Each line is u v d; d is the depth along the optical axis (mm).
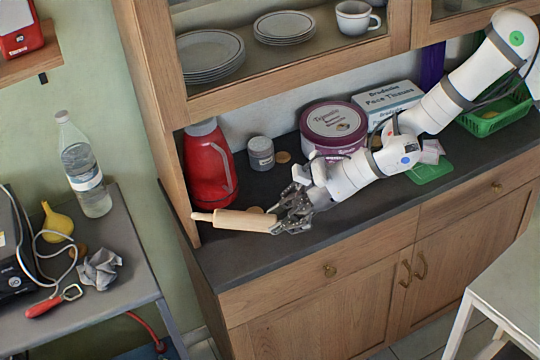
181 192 1166
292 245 1273
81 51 1174
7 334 1043
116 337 1833
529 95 1540
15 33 924
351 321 1632
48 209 1209
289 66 1070
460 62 1744
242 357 1462
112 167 1407
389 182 1398
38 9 1064
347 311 1580
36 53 960
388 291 1622
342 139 1407
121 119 1333
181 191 1164
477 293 1163
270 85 1075
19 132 1218
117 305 1087
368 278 1516
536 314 1096
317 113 1501
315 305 1475
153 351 1524
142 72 1026
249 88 1056
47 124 1243
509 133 1501
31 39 948
